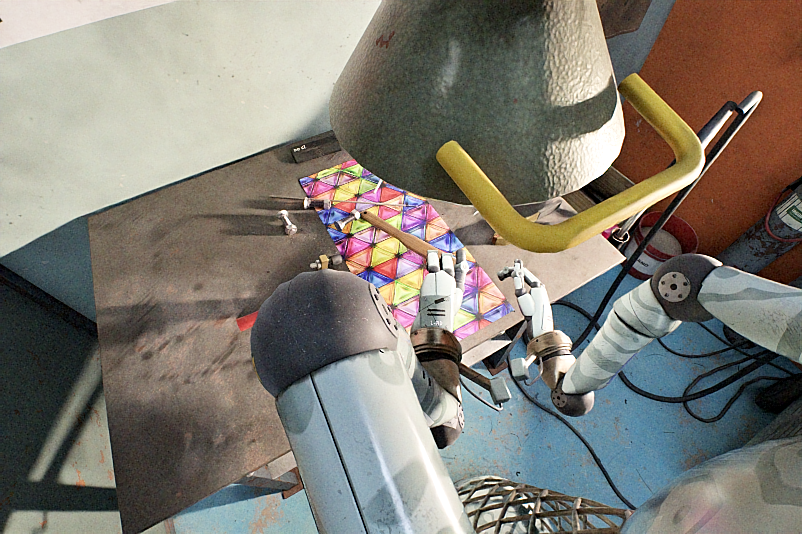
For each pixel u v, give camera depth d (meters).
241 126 0.890
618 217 0.233
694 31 1.322
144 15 0.641
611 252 0.771
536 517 0.576
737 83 1.273
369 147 0.288
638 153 1.737
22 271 0.871
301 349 0.154
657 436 1.344
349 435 0.142
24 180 0.733
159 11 0.648
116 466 0.557
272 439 0.579
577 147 0.268
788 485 0.159
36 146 0.701
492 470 1.294
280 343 0.155
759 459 0.189
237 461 0.562
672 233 1.668
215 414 0.600
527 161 0.261
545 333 0.532
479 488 0.969
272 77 0.840
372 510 0.131
